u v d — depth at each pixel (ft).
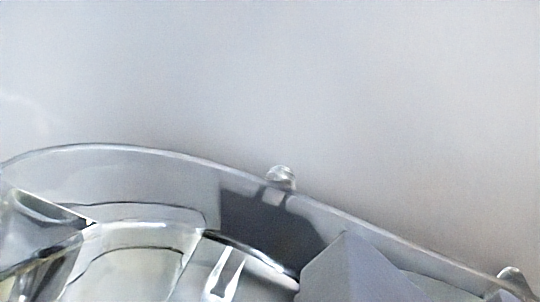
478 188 0.340
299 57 0.313
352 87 0.319
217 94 0.320
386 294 0.180
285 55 0.313
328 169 0.336
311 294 0.177
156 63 0.314
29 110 0.324
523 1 0.302
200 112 0.324
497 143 0.330
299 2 0.303
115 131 0.328
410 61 0.314
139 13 0.305
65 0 0.303
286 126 0.327
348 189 0.340
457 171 0.336
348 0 0.303
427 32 0.308
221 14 0.305
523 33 0.308
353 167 0.335
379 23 0.307
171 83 0.318
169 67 0.315
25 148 0.332
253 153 0.332
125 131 0.328
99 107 0.323
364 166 0.335
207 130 0.328
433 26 0.307
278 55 0.313
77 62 0.314
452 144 0.330
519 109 0.323
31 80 0.318
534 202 0.343
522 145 0.331
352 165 0.335
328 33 0.309
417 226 0.349
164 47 0.311
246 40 0.310
